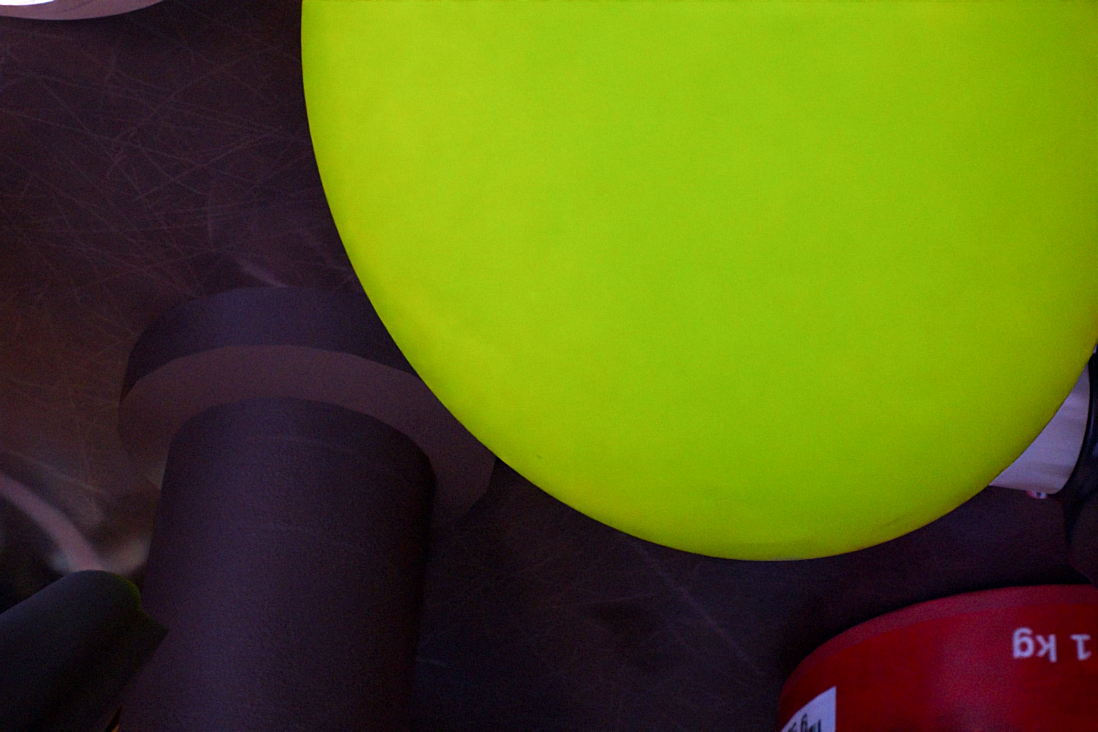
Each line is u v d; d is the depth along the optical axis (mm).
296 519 379
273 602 370
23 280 397
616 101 196
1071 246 187
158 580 382
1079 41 182
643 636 491
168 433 406
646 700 517
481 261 211
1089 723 440
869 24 184
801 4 186
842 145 187
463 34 205
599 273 203
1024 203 185
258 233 382
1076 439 344
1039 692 446
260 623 368
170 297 399
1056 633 452
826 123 187
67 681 58
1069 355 192
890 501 203
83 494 457
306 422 390
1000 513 440
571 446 216
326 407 392
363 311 393
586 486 219
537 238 205
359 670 371
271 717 359
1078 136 184
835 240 190
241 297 394
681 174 194
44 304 403
